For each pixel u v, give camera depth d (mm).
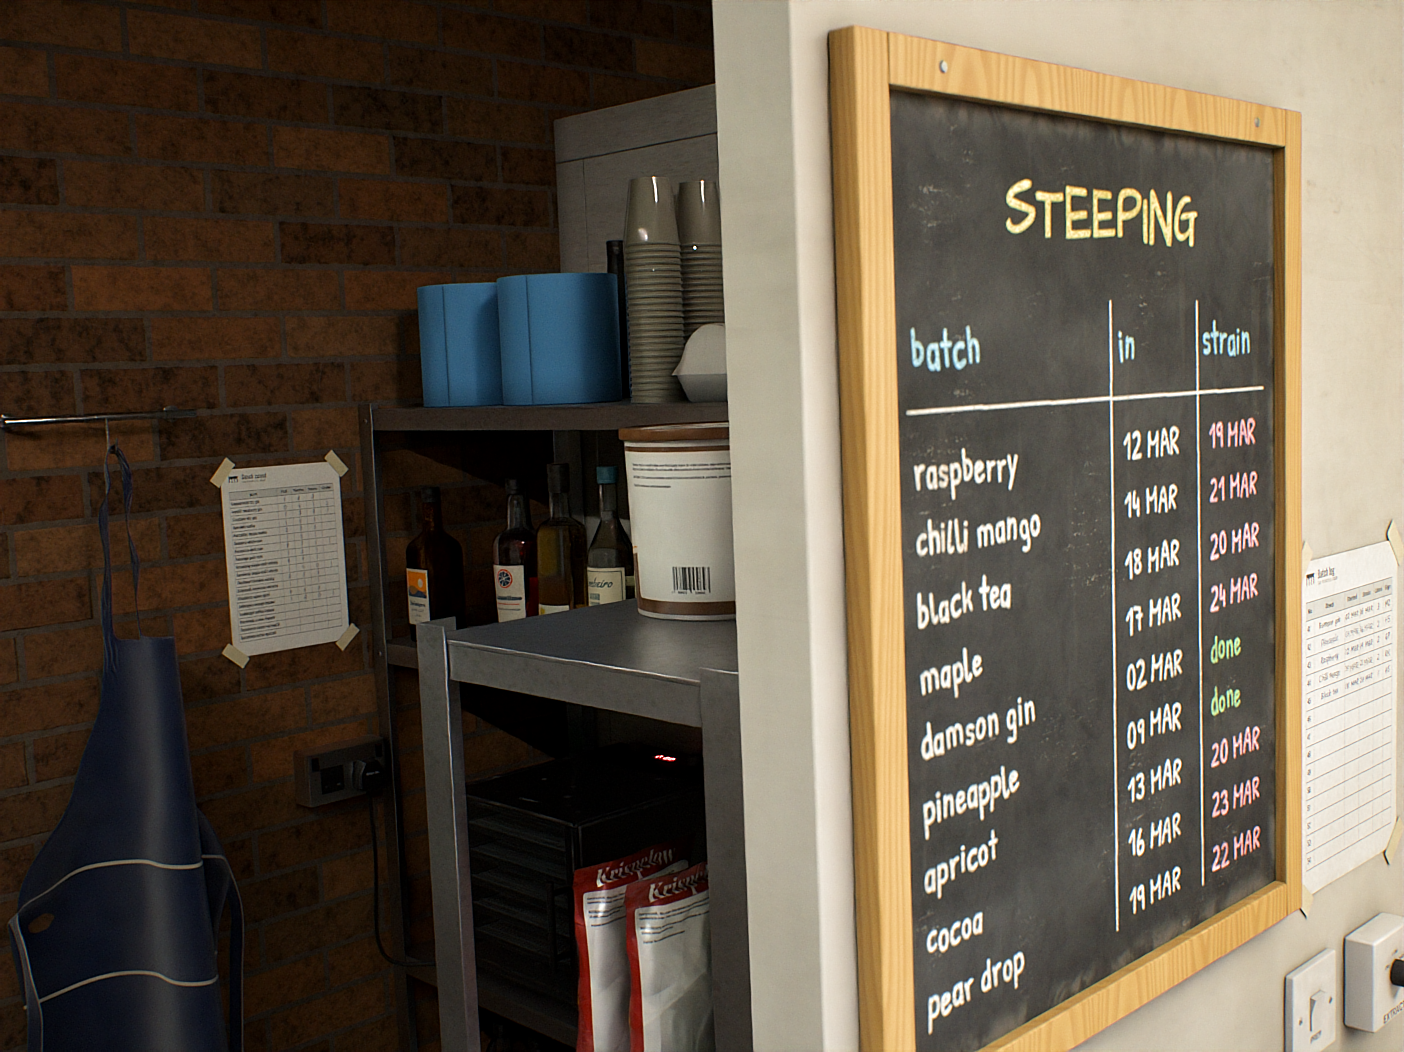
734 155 884
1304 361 1308
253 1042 2487
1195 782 1185
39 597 2216
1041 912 1041
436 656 1166
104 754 2243
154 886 2248
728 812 955
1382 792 1463
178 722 2195
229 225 2395
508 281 2315
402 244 2617
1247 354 1213
